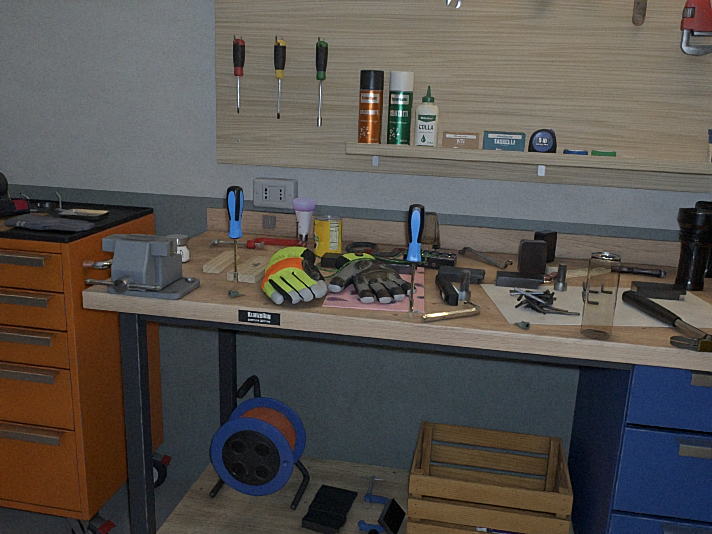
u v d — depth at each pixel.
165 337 2.256
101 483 1.945
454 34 1.829
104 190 2.167
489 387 2.091
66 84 2.104
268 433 1.855
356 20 1.867
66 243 1.694
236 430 1.872
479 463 1.999
